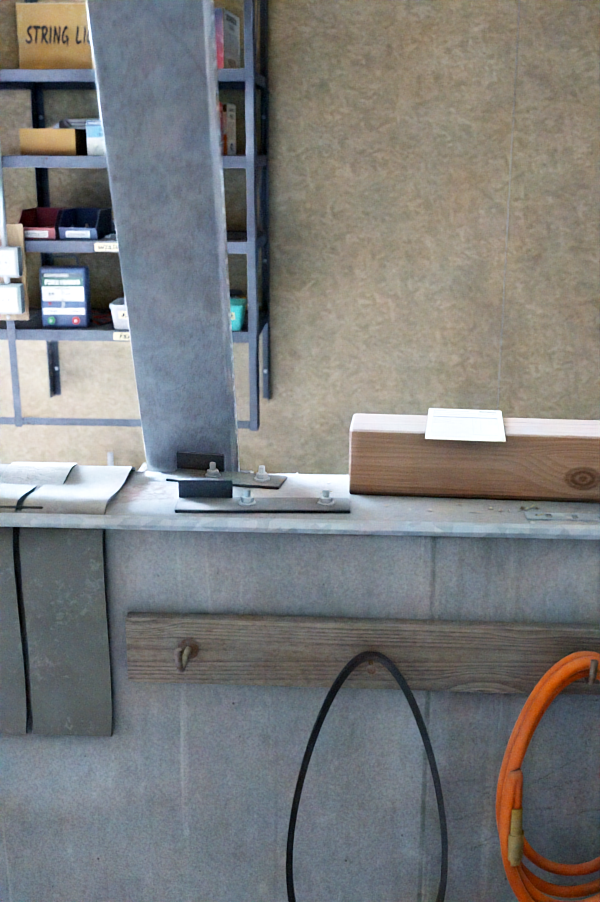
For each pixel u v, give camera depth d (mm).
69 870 1474
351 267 4255
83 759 1423
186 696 1388
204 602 1349
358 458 1391
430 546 1311
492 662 1328
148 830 1449
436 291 4263
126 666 1381
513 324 4282
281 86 4079
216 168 1238
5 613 1358
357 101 4078
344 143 4124
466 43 3999
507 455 1368
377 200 4177
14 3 4049
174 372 1422
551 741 1376
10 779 1438
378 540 1313
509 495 1383
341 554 1321
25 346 4421
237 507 1340
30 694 1400
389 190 4164
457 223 4184
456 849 1430
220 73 3551
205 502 1358
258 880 1461
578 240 4176
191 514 1329
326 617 1343
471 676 1335
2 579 1343
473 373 4346
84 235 3764
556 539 1300
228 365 1421
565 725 1369
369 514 1330
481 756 1388
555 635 1313
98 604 1346
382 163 4137
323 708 1303
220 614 1350
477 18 3972
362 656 1285
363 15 3992
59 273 3829
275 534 1318
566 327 4273
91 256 4301
